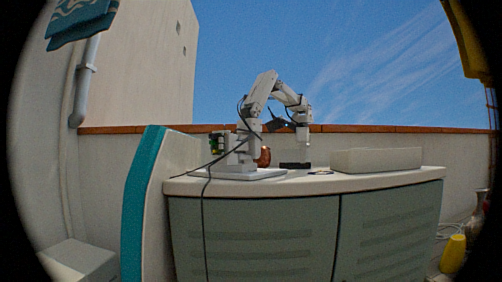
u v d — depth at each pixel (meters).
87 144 0.776
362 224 0.356
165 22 1.773
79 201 0.742
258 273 0.344
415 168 0.405
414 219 0.358
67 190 0.625
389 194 0.361
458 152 0.815
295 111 0.646
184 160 0.484
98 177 0.767
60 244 0.478
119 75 1.128
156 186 0.327
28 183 0.434
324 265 0.349
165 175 0.367
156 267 0.318
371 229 0.356
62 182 0.605
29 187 0.437
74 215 0.686
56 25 0.397
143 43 1.400
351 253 0.351
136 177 0.303
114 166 0.773
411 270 0.347
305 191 0.354
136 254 0.269
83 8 0.400
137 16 1.226
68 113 0.696
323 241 0.353
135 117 1.383
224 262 0.346
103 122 0.992
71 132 0.722
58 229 0.556
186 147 0.490
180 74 2.420
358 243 0.353
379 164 0.414
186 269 0.343
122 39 1.096
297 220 0.355
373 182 0.358
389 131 0.790
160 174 0.343
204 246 0.311
